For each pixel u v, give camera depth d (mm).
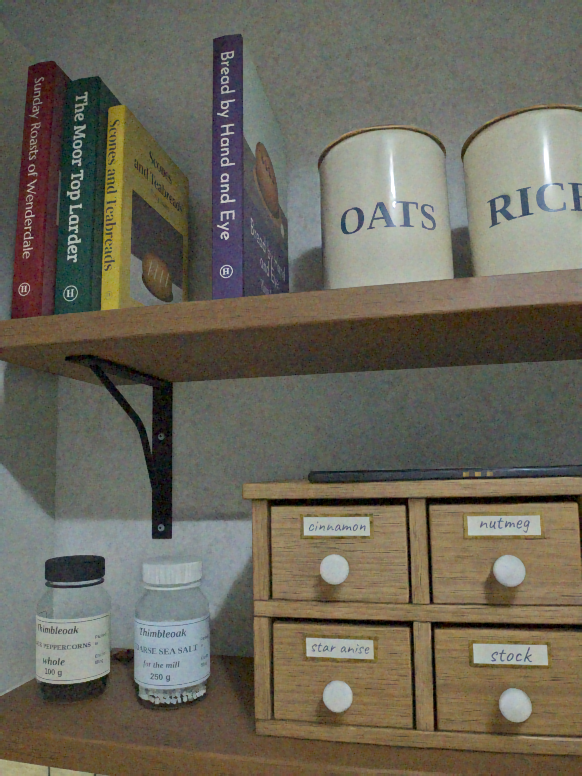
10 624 589
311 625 413
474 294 382
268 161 562
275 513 429
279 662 414
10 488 603
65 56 762
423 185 466
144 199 552
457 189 616
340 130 655
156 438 655
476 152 475
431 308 388
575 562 378
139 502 654
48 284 496
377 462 599
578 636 372
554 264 423
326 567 394
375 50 658
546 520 386
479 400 584
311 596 415
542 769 348
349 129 653
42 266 489
